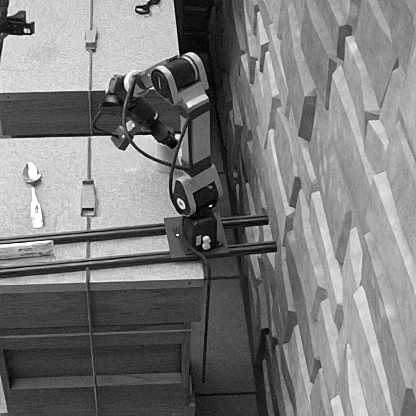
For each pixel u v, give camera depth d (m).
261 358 2.921
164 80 1.854
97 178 2.295
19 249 2.068
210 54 4.232
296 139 2.179
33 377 2.341
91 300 2.091
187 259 2.100
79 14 2.835
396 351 1.305
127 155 2.362
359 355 1.550
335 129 1.804
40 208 2.211
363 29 1.553
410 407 1.281
